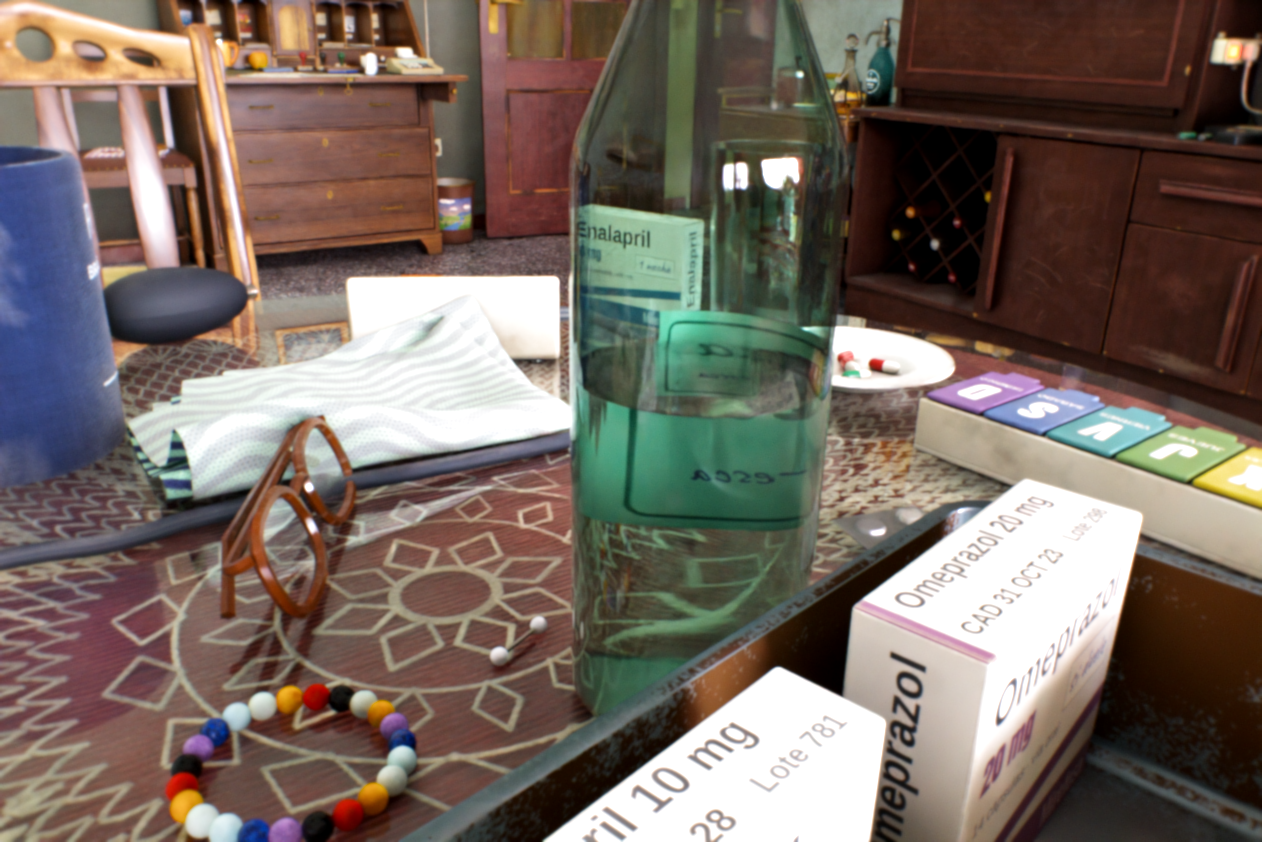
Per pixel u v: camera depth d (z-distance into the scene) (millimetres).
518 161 4711
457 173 4878
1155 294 2527
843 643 253
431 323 597
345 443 446
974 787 198
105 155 3636
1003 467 464
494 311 600
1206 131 2525
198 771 270
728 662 215
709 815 157
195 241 3829
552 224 4875
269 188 3961
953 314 3101
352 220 4186
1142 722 273
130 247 4167
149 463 462
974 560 223
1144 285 2546
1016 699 205
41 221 421
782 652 231
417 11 4527
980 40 2976
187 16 4009
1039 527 239
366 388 543
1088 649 241
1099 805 266
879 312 3352
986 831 214
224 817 250
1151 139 2449
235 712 289
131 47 1157
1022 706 210
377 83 4066
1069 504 251
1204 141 2401
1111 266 2610
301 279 3960
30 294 422
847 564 253
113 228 4120
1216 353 2431
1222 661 254
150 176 1180
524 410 493
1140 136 2491
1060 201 2693
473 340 580
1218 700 257
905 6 3174
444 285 591
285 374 565
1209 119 2578
